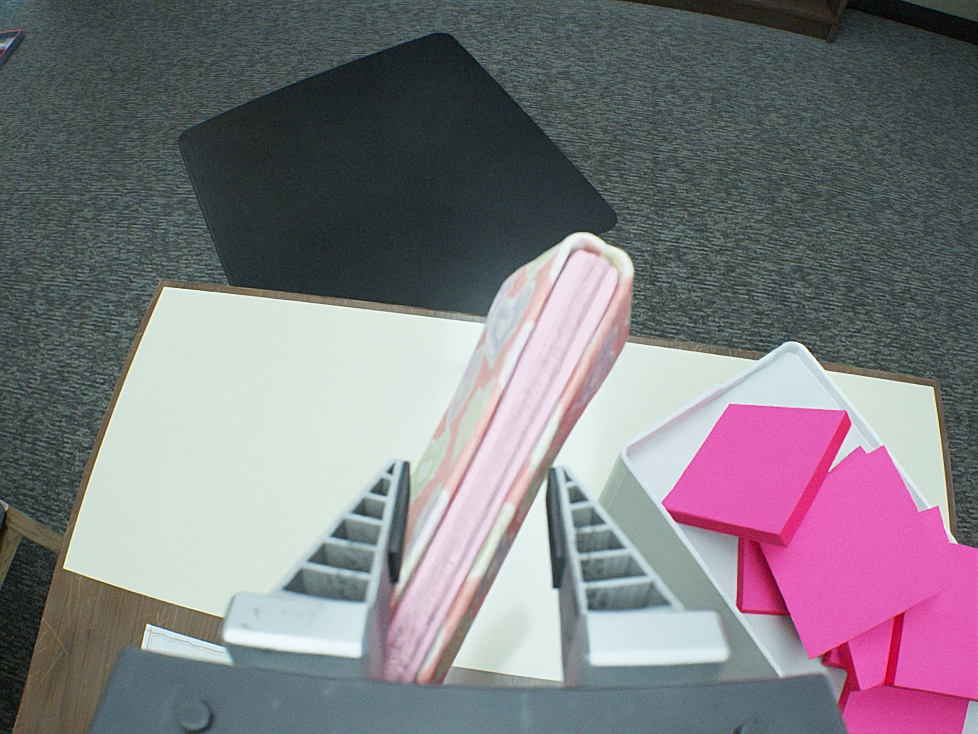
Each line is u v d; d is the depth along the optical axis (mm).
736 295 1553
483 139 1787
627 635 116
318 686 103
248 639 111
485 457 168
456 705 102
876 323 1522
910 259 1622
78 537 520
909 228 1675
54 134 1874
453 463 175
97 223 1672
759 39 2073
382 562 138
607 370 204
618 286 185
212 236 1633
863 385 595
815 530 298
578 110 1852
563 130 1810
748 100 1901
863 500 292
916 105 1954
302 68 1961
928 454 560
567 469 174
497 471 166
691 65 1976
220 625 492
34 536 913
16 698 1083
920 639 267
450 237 1623
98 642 478
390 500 157
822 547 293
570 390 173
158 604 497
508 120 1825
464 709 102
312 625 114
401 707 101
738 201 1696
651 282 1567
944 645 264
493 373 182
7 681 1098
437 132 1801
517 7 2117
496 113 1839
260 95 1903
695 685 107
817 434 311
